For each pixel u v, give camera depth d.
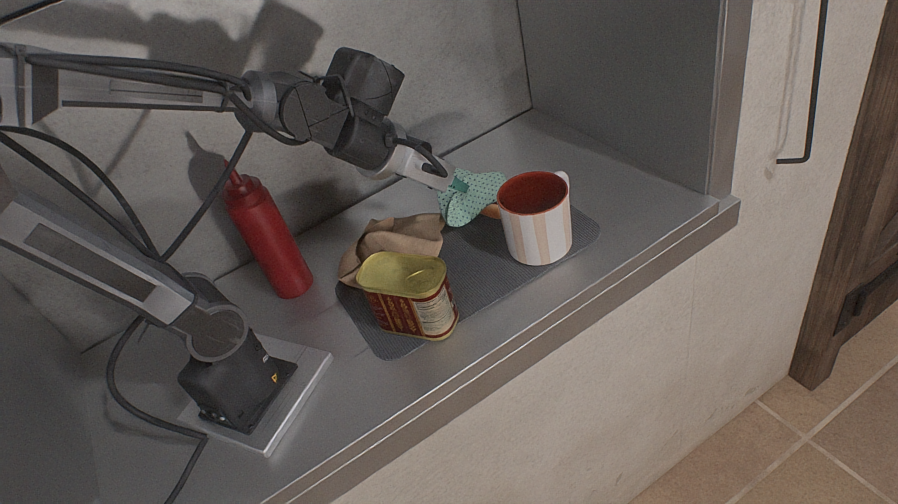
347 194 0.915
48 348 0.722
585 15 0.783
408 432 0.652
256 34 0.731
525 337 0.677
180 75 0.485
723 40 0.625
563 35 0.844
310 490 0.614
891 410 1.224
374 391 0.654
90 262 0.484
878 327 1.368
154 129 0.725
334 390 0.668
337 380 0.677
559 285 0.706
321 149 0.855
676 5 0.648
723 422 1.269
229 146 0.783
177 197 0.781
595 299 0.713
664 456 1.185
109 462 0.665
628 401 0.972
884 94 0.841
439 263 0.657
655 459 1.167
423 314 0.651
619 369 0.899
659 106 0.751
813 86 0.719
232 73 0.740
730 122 0.705
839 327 1.156
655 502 1.200
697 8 0.626
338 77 0.579
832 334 1.166
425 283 0.638
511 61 0.950
